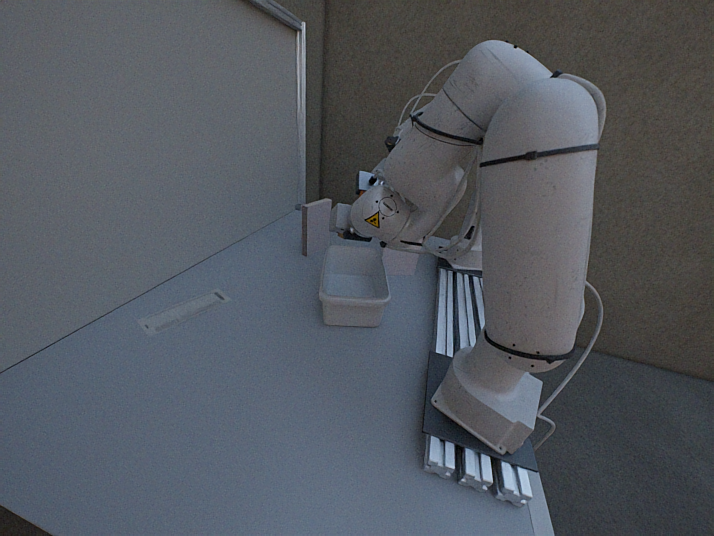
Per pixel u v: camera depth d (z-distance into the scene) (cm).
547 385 153.4
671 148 123.0
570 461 118.3
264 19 83.3
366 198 40.8
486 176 22.1
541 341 23.7
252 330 61.1
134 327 57.6
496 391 39.9
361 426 45.6
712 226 133.1
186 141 68.3
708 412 150.9
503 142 20.1
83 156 49.2
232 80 77.3
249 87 84.3
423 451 43.3
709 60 107.0
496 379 38.8
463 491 39.2
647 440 131.5
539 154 18.7
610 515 102.6
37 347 49.5
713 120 115.0
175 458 38.3
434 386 49.0
